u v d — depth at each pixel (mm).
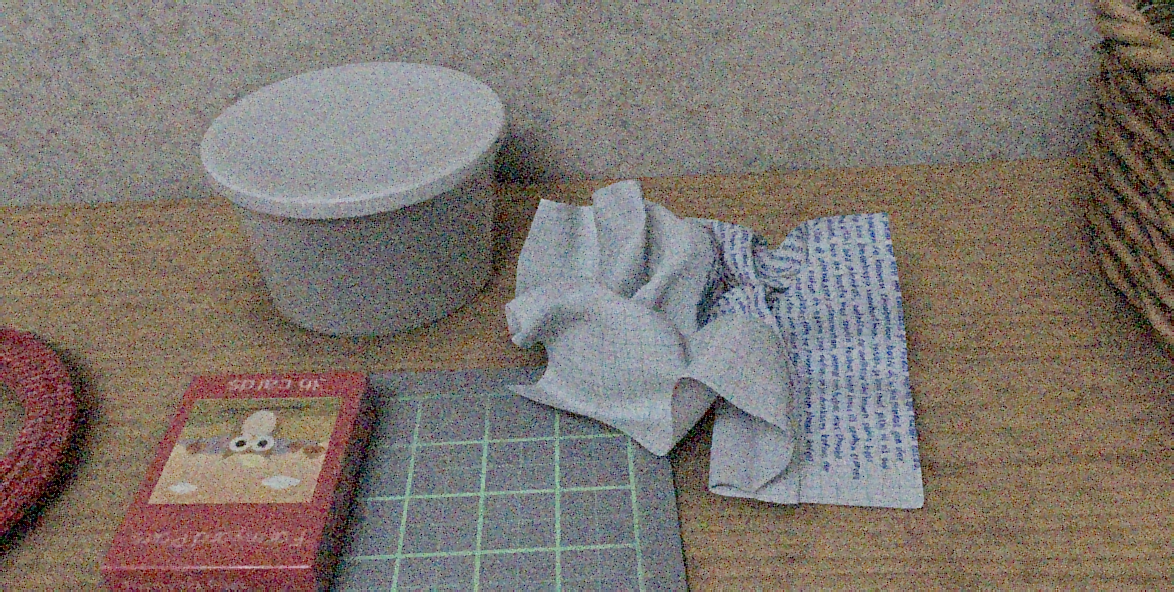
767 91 529
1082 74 524
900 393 382
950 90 529
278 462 349
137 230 516
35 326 456
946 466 365
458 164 402
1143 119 390
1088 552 332
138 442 395
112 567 317
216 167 409
